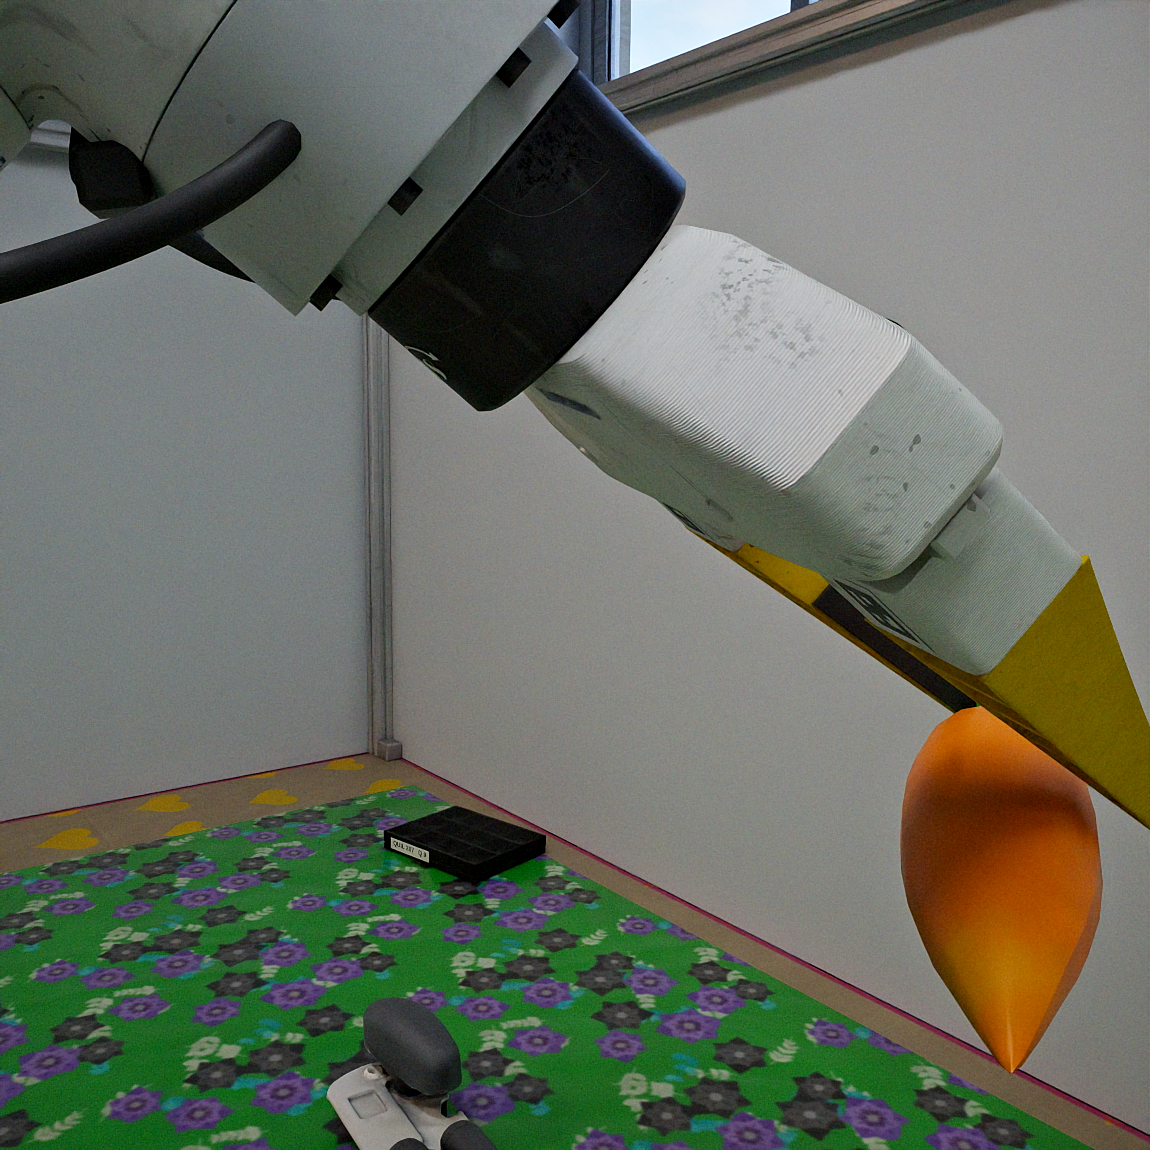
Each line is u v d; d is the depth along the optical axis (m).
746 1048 0.598
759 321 0.164
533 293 0.187
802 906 0.696
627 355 0.173
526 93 0.180
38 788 0.940
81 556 0.941
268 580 1.046
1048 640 0.178
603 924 0.746
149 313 0.952
